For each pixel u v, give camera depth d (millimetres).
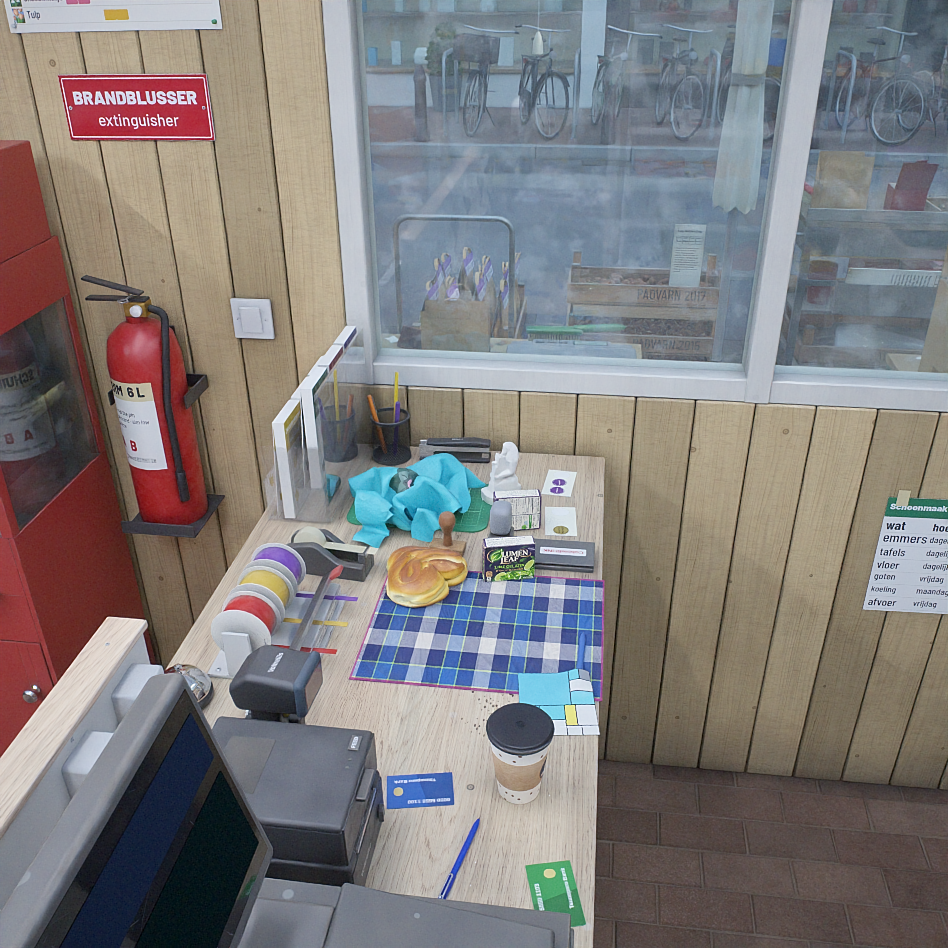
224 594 1540
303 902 860
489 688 1334
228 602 1370
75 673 1100
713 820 2248
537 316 5426
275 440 1658
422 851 1091
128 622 1185
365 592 1542
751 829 2221
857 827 2222
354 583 1564
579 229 7163
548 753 1225
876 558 2007
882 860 2138
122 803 636
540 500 1675
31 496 1908
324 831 950
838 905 2037
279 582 1408
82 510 2009
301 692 1086
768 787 2335
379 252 6646
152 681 732
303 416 1636
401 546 1661
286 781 1001
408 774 1196
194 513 2044
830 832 2212
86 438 2072
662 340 4372
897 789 2322
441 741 1246
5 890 922
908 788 2324
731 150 3477
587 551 1614
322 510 1772
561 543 1636
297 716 1192
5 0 1673
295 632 1442
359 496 1677
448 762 1213
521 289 4877
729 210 3567
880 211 3883
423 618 1477
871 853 2155
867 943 1955
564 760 1214
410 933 835
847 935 1972
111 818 622
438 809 1146
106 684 1095
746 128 3434
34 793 966
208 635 1446
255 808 968
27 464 2004
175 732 710
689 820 2249
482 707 1302
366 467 1921
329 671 1371
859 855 2151
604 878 2111
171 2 1638
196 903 700
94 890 594
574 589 1541
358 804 1006
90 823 606
